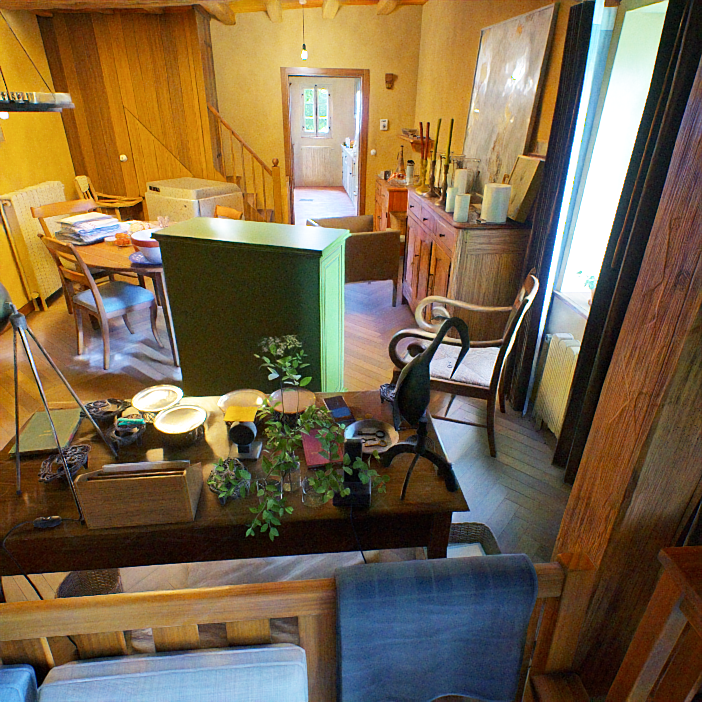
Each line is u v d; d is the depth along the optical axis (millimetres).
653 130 1741
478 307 2772
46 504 1241
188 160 5206
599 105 2307
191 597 876
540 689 1004
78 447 1361
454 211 2835
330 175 10729
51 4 2126
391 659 955
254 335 2465
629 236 1847
